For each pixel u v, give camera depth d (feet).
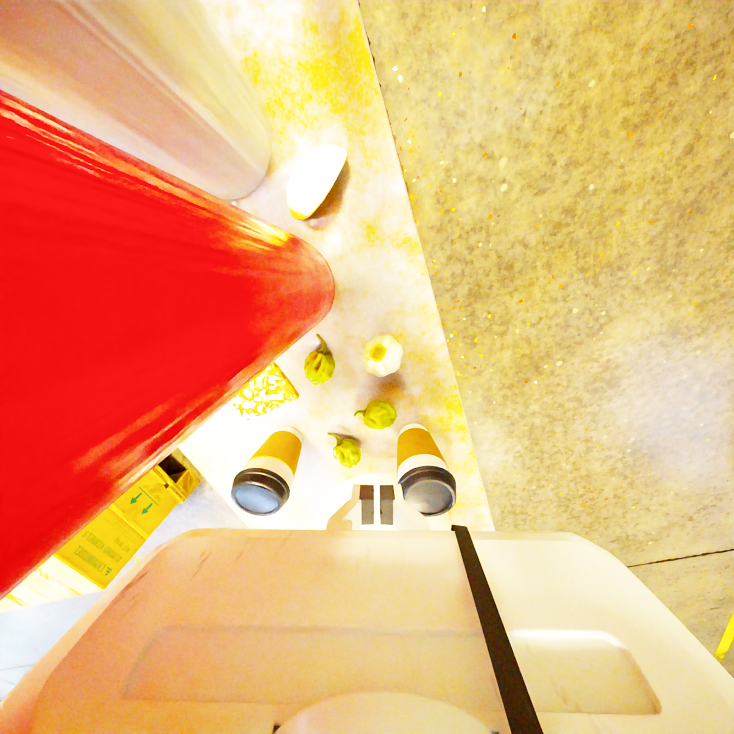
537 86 2.302
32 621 7.211
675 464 4.118
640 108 2.344
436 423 1.099
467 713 0.170
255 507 0.858
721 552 5.033
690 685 0.197
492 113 2.387
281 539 0.340
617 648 0.227
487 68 2.262
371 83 0.654
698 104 2.321
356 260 0.833
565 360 3.413
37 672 0.195
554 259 2.897
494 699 0.196
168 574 0.291
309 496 1.318
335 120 0.686
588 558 0.308
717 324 3.154
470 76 2.287
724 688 0.196
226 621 0.245
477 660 0.220
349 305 0.895
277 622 0.243
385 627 0.239
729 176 2.535
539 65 2.245
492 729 0.176
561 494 4.480
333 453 1.076
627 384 3.537
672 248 2.817
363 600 0.263
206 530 0.360
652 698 0.195
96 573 2.989
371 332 0.935
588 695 0.198
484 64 2.252
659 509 4.569
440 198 2.682
